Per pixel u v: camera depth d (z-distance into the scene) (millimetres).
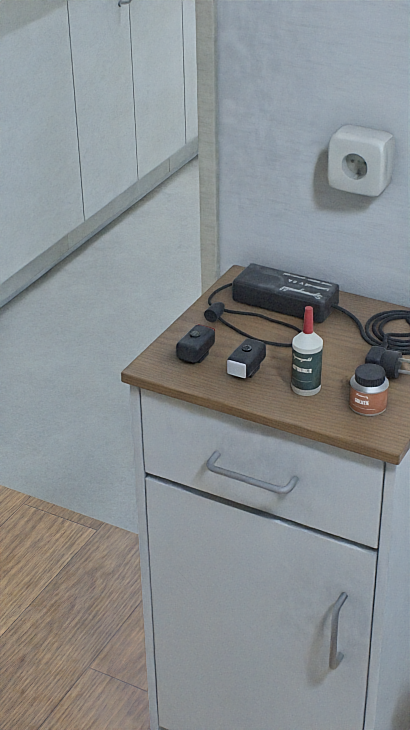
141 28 3596
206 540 1837
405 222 1813
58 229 3475
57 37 3235
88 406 3036
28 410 3026
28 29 3115
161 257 3654
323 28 1721
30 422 2985
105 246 3715
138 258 3651
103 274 3575
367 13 1679
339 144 1749
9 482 2798
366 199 1825
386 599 1727
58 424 2977
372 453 1584
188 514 1828
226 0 1771
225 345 1782
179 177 4104
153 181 4030
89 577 2539
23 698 2278
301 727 1951
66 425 2973
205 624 1937
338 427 1615
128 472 2821
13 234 3285
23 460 2863
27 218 3325
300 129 1819
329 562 1737
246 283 1854
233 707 2009
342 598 1743
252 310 1860
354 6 1683
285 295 1827
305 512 1710
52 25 3202
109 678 2315
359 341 1785
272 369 1729
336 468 1642
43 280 3552
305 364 1645
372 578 1712
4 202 3212
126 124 3658
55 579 2536
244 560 1819
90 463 2850
